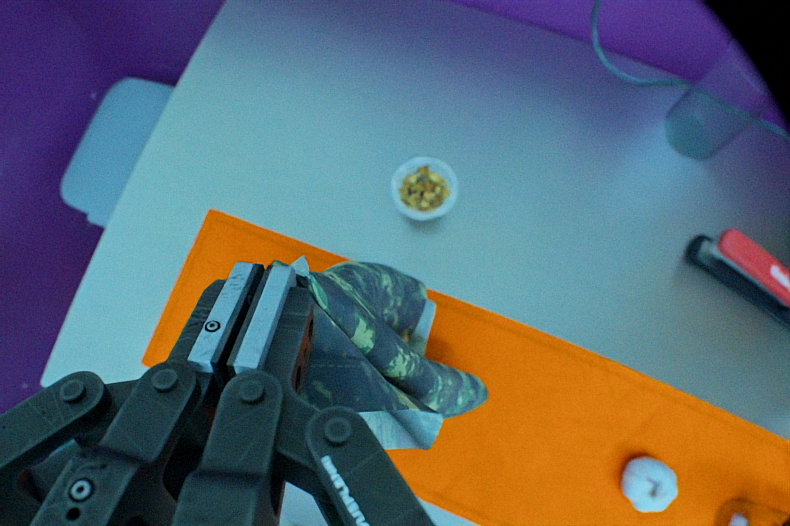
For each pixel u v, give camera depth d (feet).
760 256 1.185
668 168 1.403
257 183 1.624
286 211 1.594
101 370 1.637
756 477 1.246
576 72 1.490
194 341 0.330
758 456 1.253
